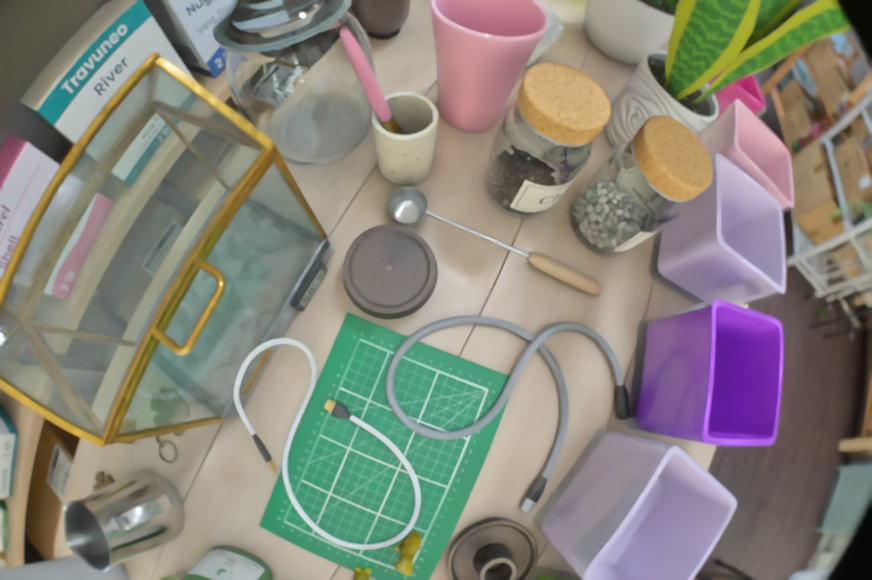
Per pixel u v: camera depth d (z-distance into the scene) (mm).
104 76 220
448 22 235
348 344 315
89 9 260
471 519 270
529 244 339
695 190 195
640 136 214
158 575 247
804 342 966
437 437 284
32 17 184
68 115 204
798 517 703
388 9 364
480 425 285
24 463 232
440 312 323
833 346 935
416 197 345
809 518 673
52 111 186
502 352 311
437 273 306
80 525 186
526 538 254
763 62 160
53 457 358
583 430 288
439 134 378
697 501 200
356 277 299
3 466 207
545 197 294
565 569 248
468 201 353
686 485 213
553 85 217
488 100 316
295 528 268
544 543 259
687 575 150
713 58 190
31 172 195
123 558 179
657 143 203
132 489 233
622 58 404
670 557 181
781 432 869
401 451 288
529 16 262
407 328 320
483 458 284
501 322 311
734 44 160
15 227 195
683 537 185
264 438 295
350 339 316
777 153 267
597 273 329
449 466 283
